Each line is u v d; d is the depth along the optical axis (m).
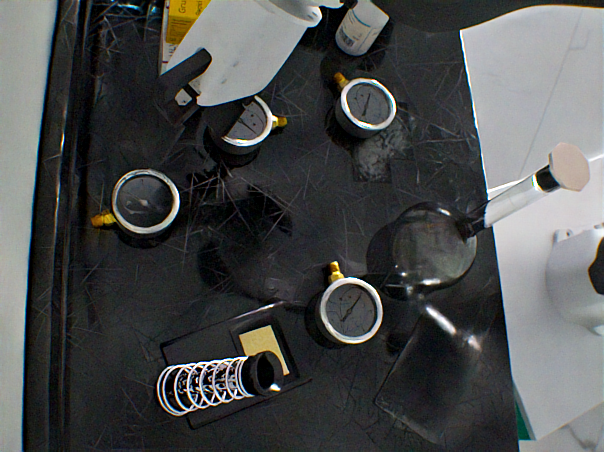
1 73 0.352
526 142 1.933
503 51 2.026
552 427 0.844
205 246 0.617
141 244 0.599
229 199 0.640
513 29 2.076
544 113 1.997
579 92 2.084
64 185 0.540
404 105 0.741
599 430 1.704
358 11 0.673
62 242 0.539
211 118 0.564
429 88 0.761
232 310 0.606
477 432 0.644
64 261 0.559
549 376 0.867
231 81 0.454
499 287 0.706
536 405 0.847
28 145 0.464
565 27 2.170
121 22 0.663
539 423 0.840
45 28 0.503
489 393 0.662
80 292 0.567
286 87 0.700
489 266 0.710
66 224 0.568
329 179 0.681
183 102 0.649
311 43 0.729
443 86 0.769
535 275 0.911
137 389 0.557
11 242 0.412
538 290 0.904
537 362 0.868
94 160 0.609
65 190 0.550
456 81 0.778
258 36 0.425
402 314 0.659
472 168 0.744
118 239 0.593
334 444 0.596
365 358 0.632
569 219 0.963
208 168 0.643
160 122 0.471
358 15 0.675
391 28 0.773
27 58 0.433
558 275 0.892
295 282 0.634
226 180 0.645
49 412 0.455
